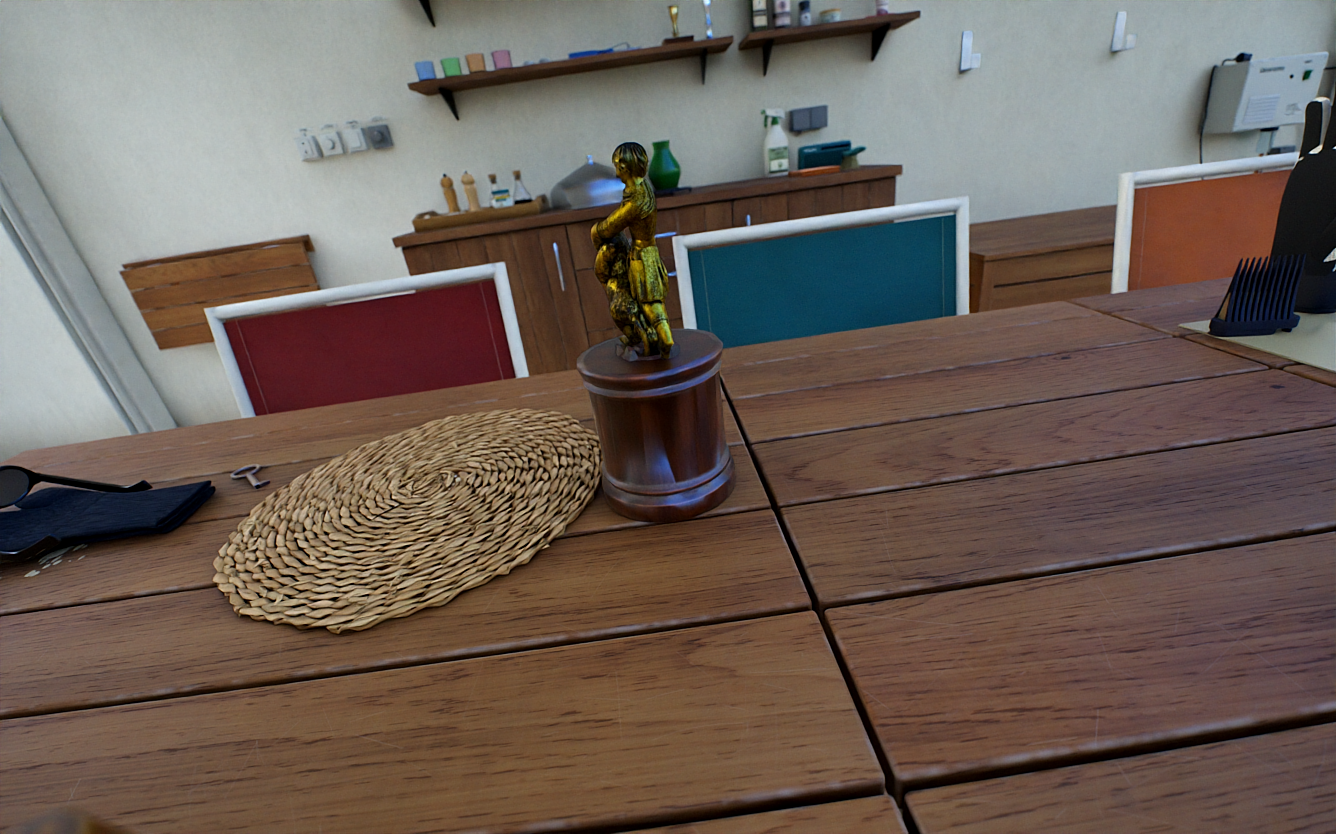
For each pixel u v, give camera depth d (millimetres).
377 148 2196
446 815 216
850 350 629
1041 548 306
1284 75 2157
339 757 244
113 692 296
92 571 411
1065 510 333
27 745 270
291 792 232
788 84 2219
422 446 528
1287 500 314
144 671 308
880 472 396
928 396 497
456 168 2277
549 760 231
